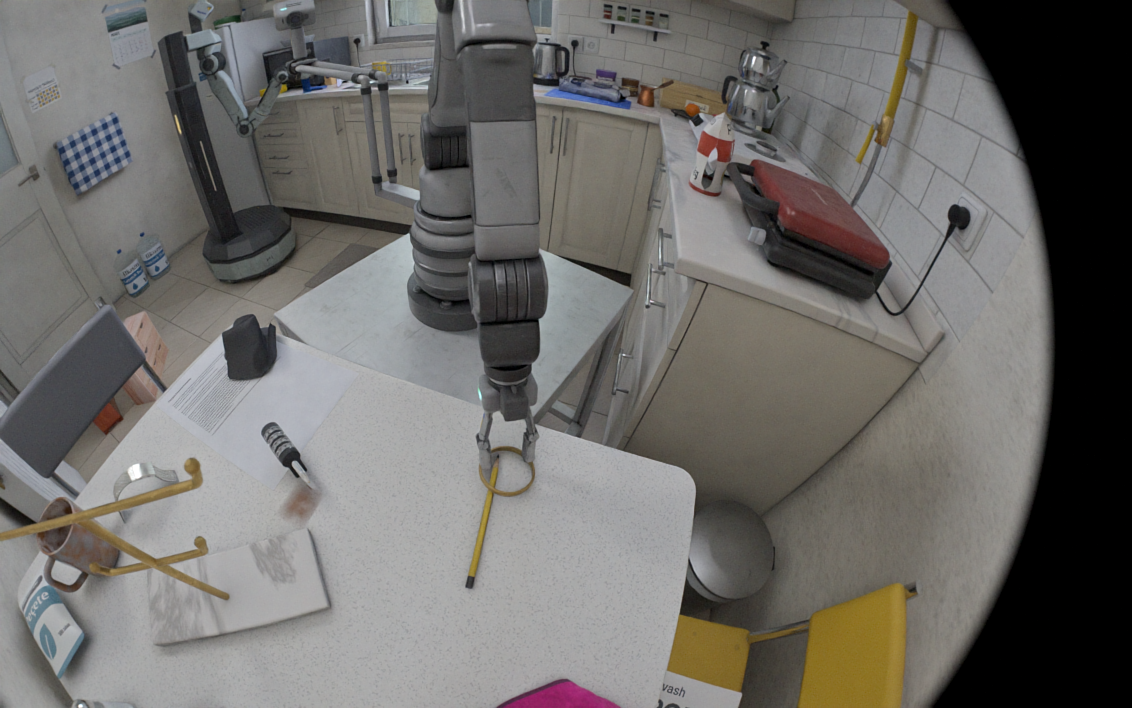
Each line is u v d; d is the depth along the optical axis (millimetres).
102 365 615
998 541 129
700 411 690
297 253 2242
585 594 346
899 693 128
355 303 836
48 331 1455
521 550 386
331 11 1910
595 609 333
